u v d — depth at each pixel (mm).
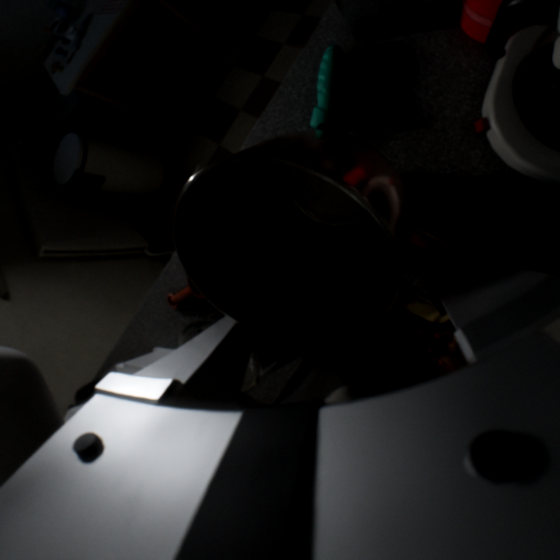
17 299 468
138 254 1151
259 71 1614
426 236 121
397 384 151
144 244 1150
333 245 139
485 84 276
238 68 1696
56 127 1581
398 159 285
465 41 308
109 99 1336
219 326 79
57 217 943
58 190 1148
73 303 613
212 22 2032
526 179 212
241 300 90
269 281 109
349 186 68
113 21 1173
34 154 1301
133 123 1907
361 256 121
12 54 1582
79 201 1181
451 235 223
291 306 91
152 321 294
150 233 1399
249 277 107
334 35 399
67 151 1123
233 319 78
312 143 95
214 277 95
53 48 1476
